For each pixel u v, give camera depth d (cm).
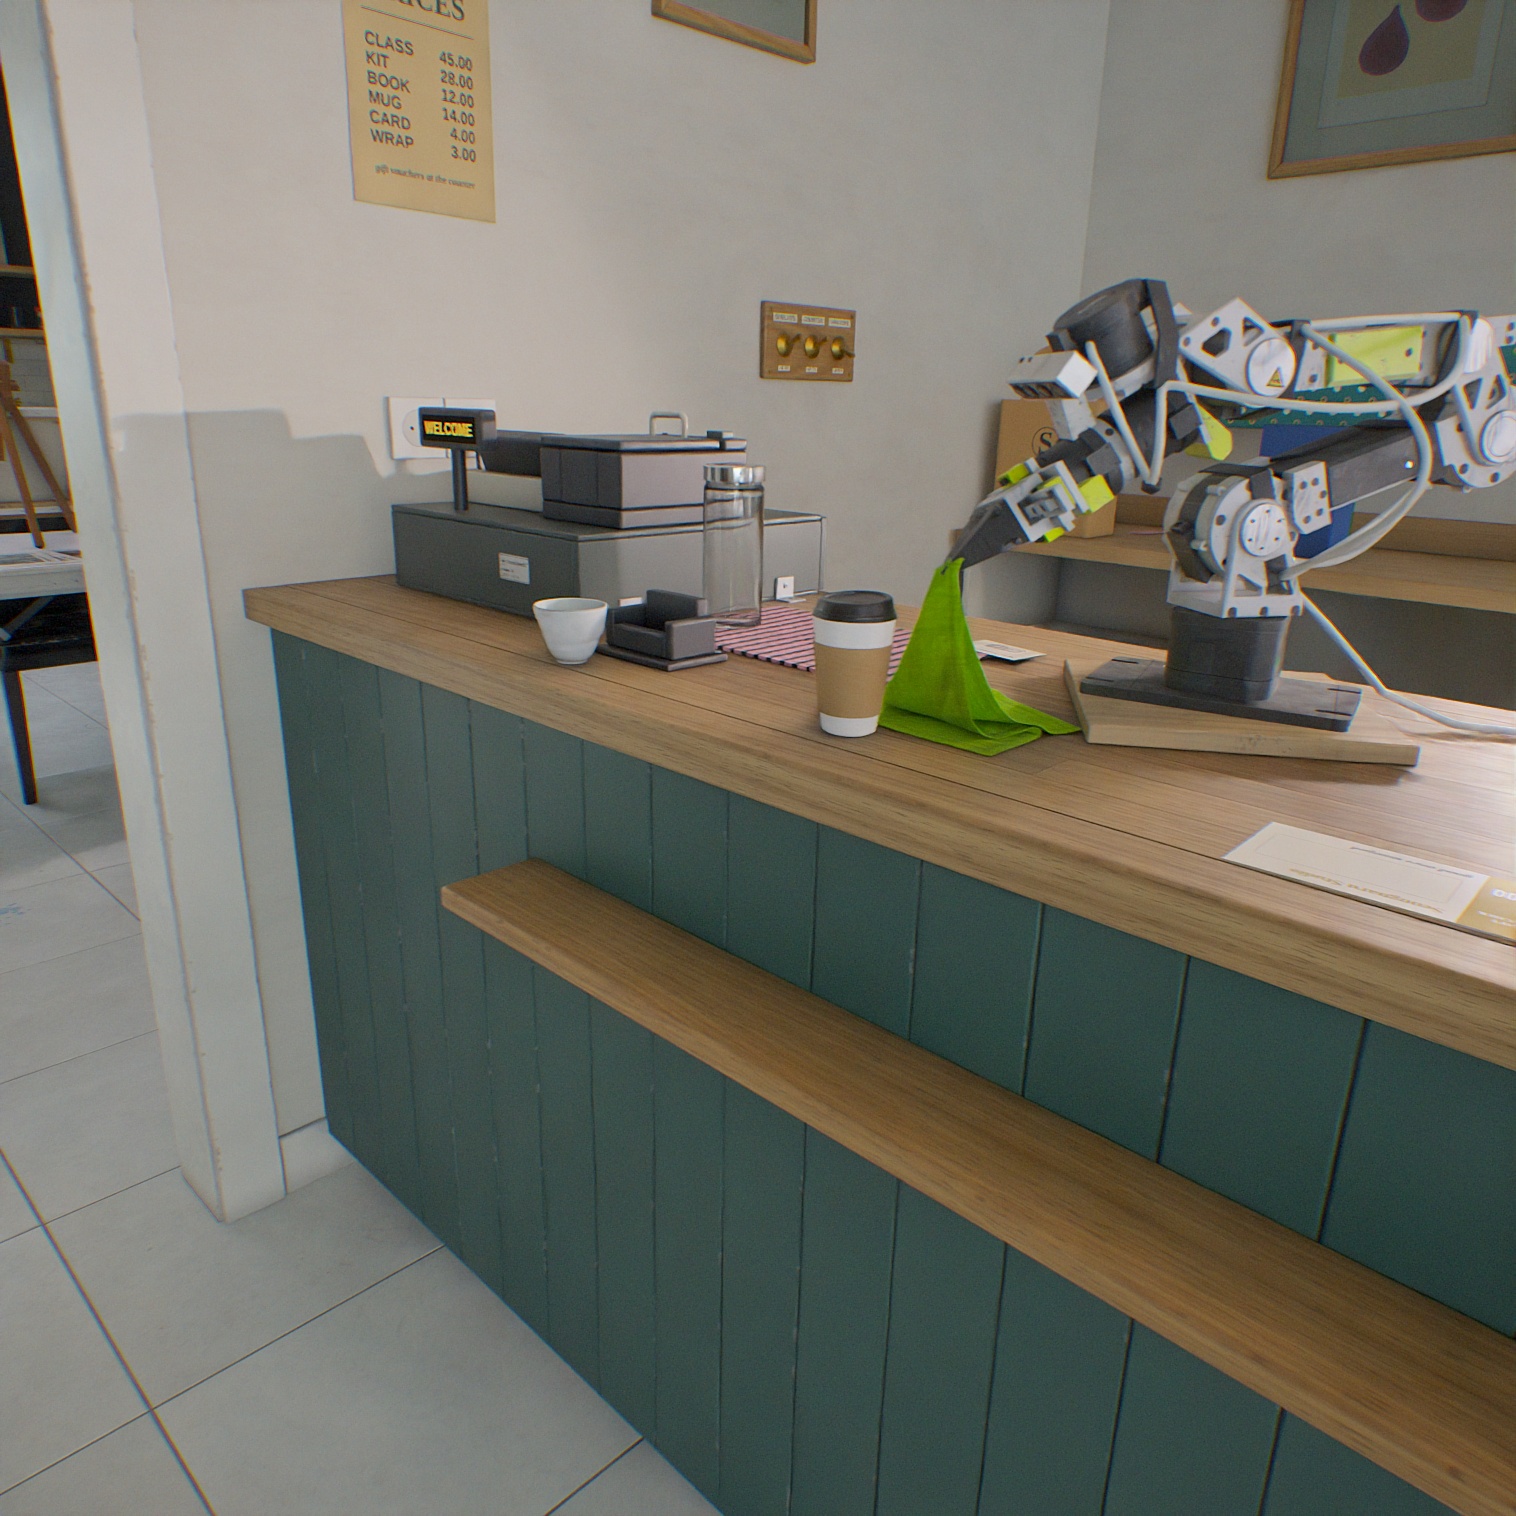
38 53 119.6
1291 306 240.3
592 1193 121.2
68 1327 146.5
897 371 230.5
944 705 89.2
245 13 132.0
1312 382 86.7
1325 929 57.8
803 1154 95.3
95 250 125.3
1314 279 236.2
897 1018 84.1
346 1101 166.2
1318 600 246.2
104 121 123.1
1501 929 57.9
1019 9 231.7
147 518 135.3
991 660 116.1
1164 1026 68.5
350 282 147.8
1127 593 276.9
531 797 113.4
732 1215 104.0
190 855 148.3
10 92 128.2
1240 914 60.5
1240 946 60.9
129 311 129.0
